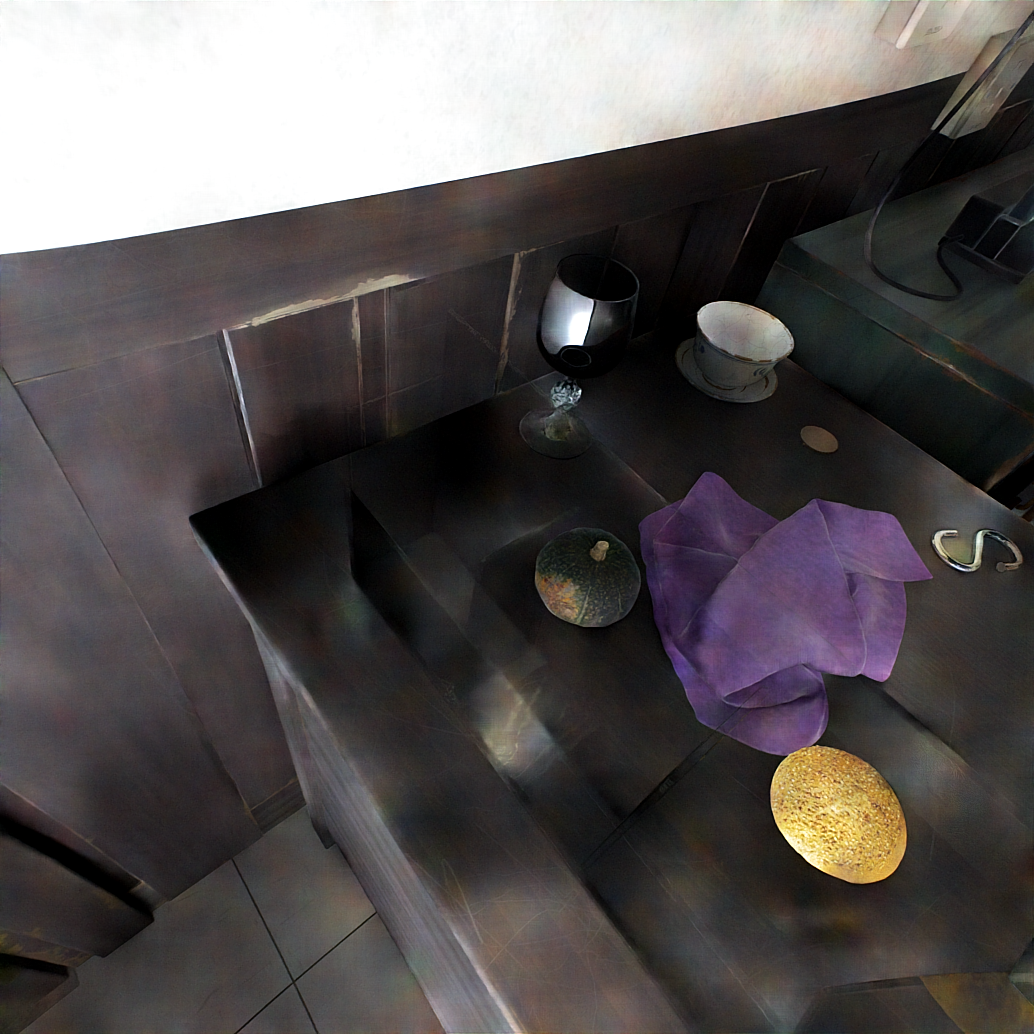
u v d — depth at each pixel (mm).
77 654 502
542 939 329
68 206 310
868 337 709
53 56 279
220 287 382
